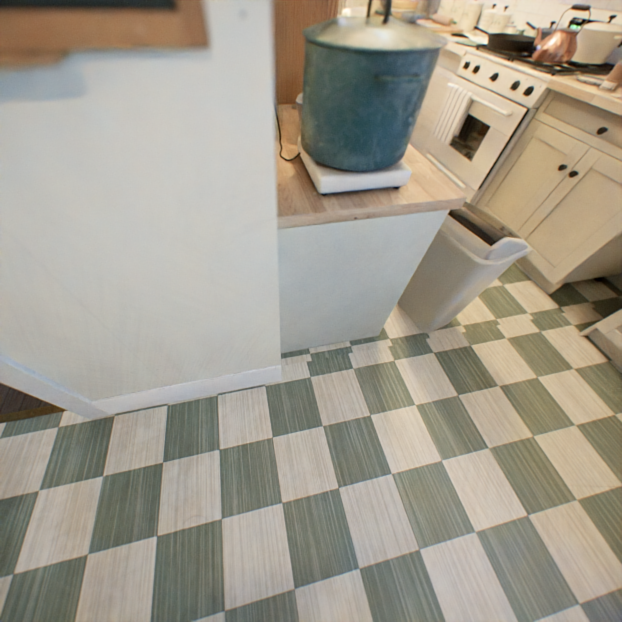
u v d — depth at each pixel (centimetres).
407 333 147.4
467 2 224.0
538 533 96.4
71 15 28.4
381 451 111.5
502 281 173.5
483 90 175.0
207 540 93.2
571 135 139.2
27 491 100.5
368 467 107.8
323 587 86.9
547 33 166.9
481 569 90.3
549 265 158.5
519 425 119.1
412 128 69.5
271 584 87.0
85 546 91.6
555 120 145.1
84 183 43.3
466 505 100.9
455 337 146.5
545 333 149.5
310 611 83.6
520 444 114.3
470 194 197.1
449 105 195.1
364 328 135.3
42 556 89.8
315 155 73.9
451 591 87.0
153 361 92.4
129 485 102.3
